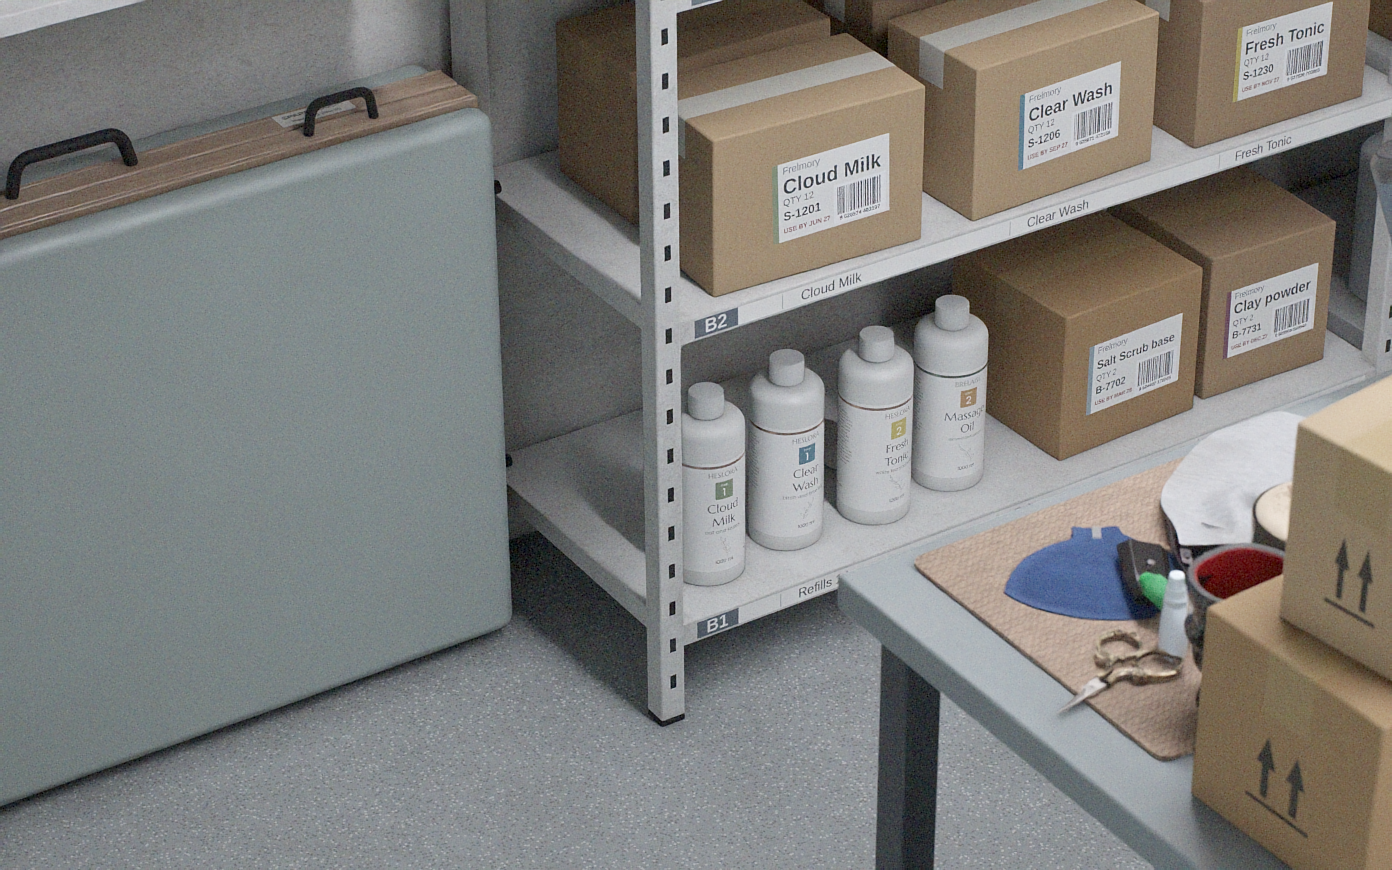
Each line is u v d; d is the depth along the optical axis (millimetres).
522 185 3993
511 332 4179
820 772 3889
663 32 3524
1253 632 2249
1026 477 4174
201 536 3800
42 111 3691
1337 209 4768
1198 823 2328
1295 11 4047
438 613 4038
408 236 3775
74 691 3797
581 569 4251
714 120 3699
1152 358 4220
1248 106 4073
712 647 4103
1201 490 2682
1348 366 4395
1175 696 2449
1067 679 2469
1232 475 2700
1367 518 2163
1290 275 4306
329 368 3795
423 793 3864
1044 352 4160
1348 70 4142
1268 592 2289
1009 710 2444
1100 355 4162
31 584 3702
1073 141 3940
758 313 3767
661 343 3708
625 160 3874
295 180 3663
